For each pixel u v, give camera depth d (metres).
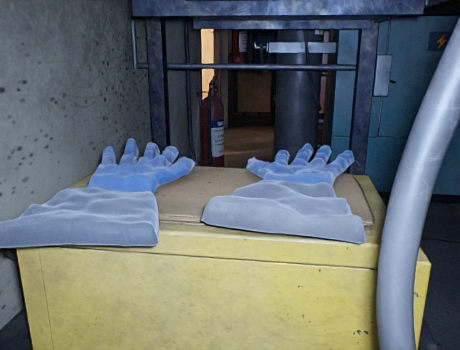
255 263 0.459
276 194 0.466
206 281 0.475
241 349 0.495
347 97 1.423
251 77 3.587
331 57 1.599
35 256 0.497
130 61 1.383
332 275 0.451
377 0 0.712
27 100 0.850
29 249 0.495
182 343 0.505
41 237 0.399
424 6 0.728
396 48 1.357
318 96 1.593
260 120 3.647
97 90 1.156
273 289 0.466
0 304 0.794
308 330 0.475
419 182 0.218
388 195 1.513
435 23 1.321
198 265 0.470
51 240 0.399
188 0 0.724
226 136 3.257
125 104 1.356
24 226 0.398
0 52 0.765
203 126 2.240
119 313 0.504
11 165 0.809
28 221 0.400
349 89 1.415
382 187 1.498
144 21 1.497
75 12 1.022
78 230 0.395
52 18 0.926
